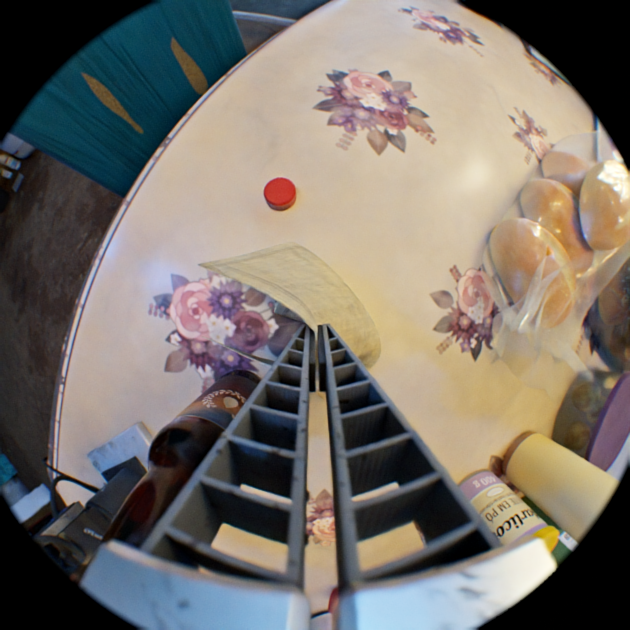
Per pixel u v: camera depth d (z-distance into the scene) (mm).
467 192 239
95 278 235
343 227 243
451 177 238
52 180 996
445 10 208
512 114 228
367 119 234
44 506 1007
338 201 241
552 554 139
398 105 232
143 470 241
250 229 243
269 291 99
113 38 158
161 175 230
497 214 240
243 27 929
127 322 249
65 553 96
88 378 251
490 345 250
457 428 257
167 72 297
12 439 1130
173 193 237
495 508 188
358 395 57
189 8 194
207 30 261
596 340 250
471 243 243
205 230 243
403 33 219
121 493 196
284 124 235
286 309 220
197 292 247
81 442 260
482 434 257
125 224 232
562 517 124
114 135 331
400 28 218
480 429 257
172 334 250
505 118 229
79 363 246
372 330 177
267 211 242
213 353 251
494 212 240
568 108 219
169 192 236
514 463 231
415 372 252
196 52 300
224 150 236
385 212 242
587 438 212
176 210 240
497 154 234
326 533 267
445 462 260
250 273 118
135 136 375
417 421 256
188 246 244
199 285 247
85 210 1015
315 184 240
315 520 265
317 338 87
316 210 242
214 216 242
